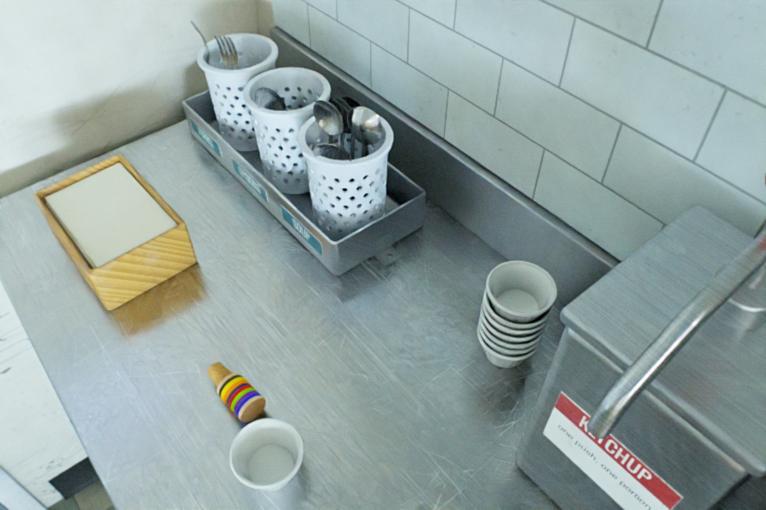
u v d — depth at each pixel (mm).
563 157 644
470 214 804
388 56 801
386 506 575
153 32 950
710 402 371
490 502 577
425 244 807
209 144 913
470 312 731
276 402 650
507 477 594
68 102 926
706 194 529
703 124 500
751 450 350
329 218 771
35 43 845
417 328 715
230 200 864
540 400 506
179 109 1062
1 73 838
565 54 578
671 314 418
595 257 659
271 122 776
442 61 722
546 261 727
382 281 764
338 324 719
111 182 795
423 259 789
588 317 416
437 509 573
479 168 756
